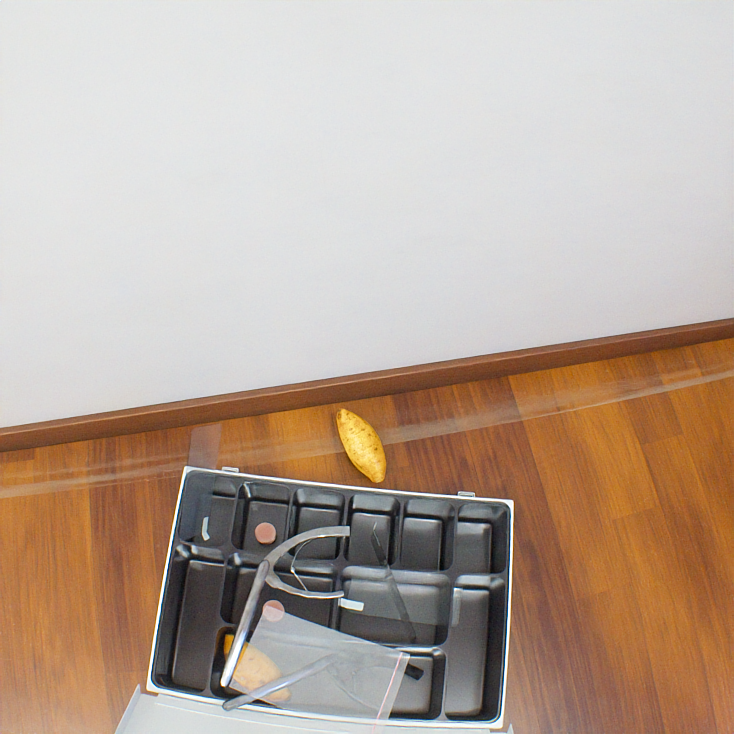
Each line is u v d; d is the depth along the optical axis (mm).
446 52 473
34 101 424
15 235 548
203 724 641
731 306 979
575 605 824
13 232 543
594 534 877
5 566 813
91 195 533
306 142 539
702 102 547
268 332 794
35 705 713
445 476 919
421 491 906
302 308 763
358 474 916
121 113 463
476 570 847
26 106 426
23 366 741
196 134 504
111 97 446
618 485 917
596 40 472
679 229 750
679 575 842
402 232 675
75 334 710
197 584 822
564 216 694
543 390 995
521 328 907
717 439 959
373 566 781
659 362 1032
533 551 864
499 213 673
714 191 686
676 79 517
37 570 815
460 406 976
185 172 539
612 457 940
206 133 505
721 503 901
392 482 912
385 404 974
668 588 833
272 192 586
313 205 613
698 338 1033
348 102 507
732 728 709
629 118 564
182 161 527
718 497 906
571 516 891
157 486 893
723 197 699
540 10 440
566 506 899
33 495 872
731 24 449
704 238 778
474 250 725
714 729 712
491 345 934
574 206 681
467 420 965
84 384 810
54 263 598
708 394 1003
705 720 722
